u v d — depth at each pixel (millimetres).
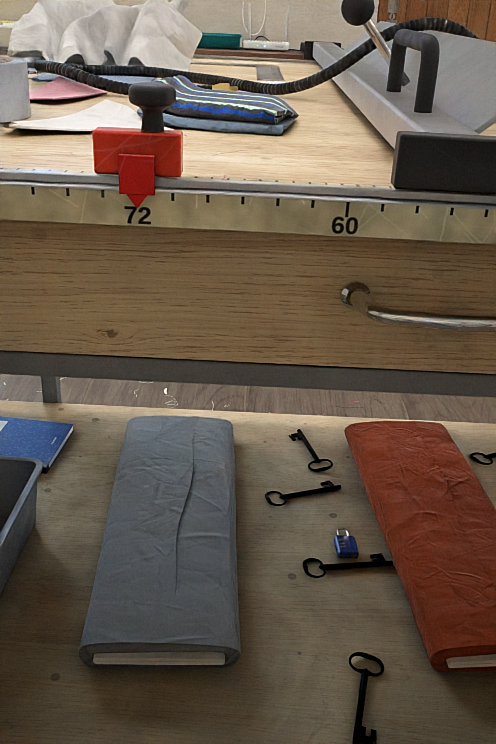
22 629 983
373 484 1247
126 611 955
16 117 600
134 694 900
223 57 1290
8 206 416
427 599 1004
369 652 976
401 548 1101
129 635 920
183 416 1403
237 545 1156
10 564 1059
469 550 1086
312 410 1943
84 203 415
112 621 941
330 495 1284
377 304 477
